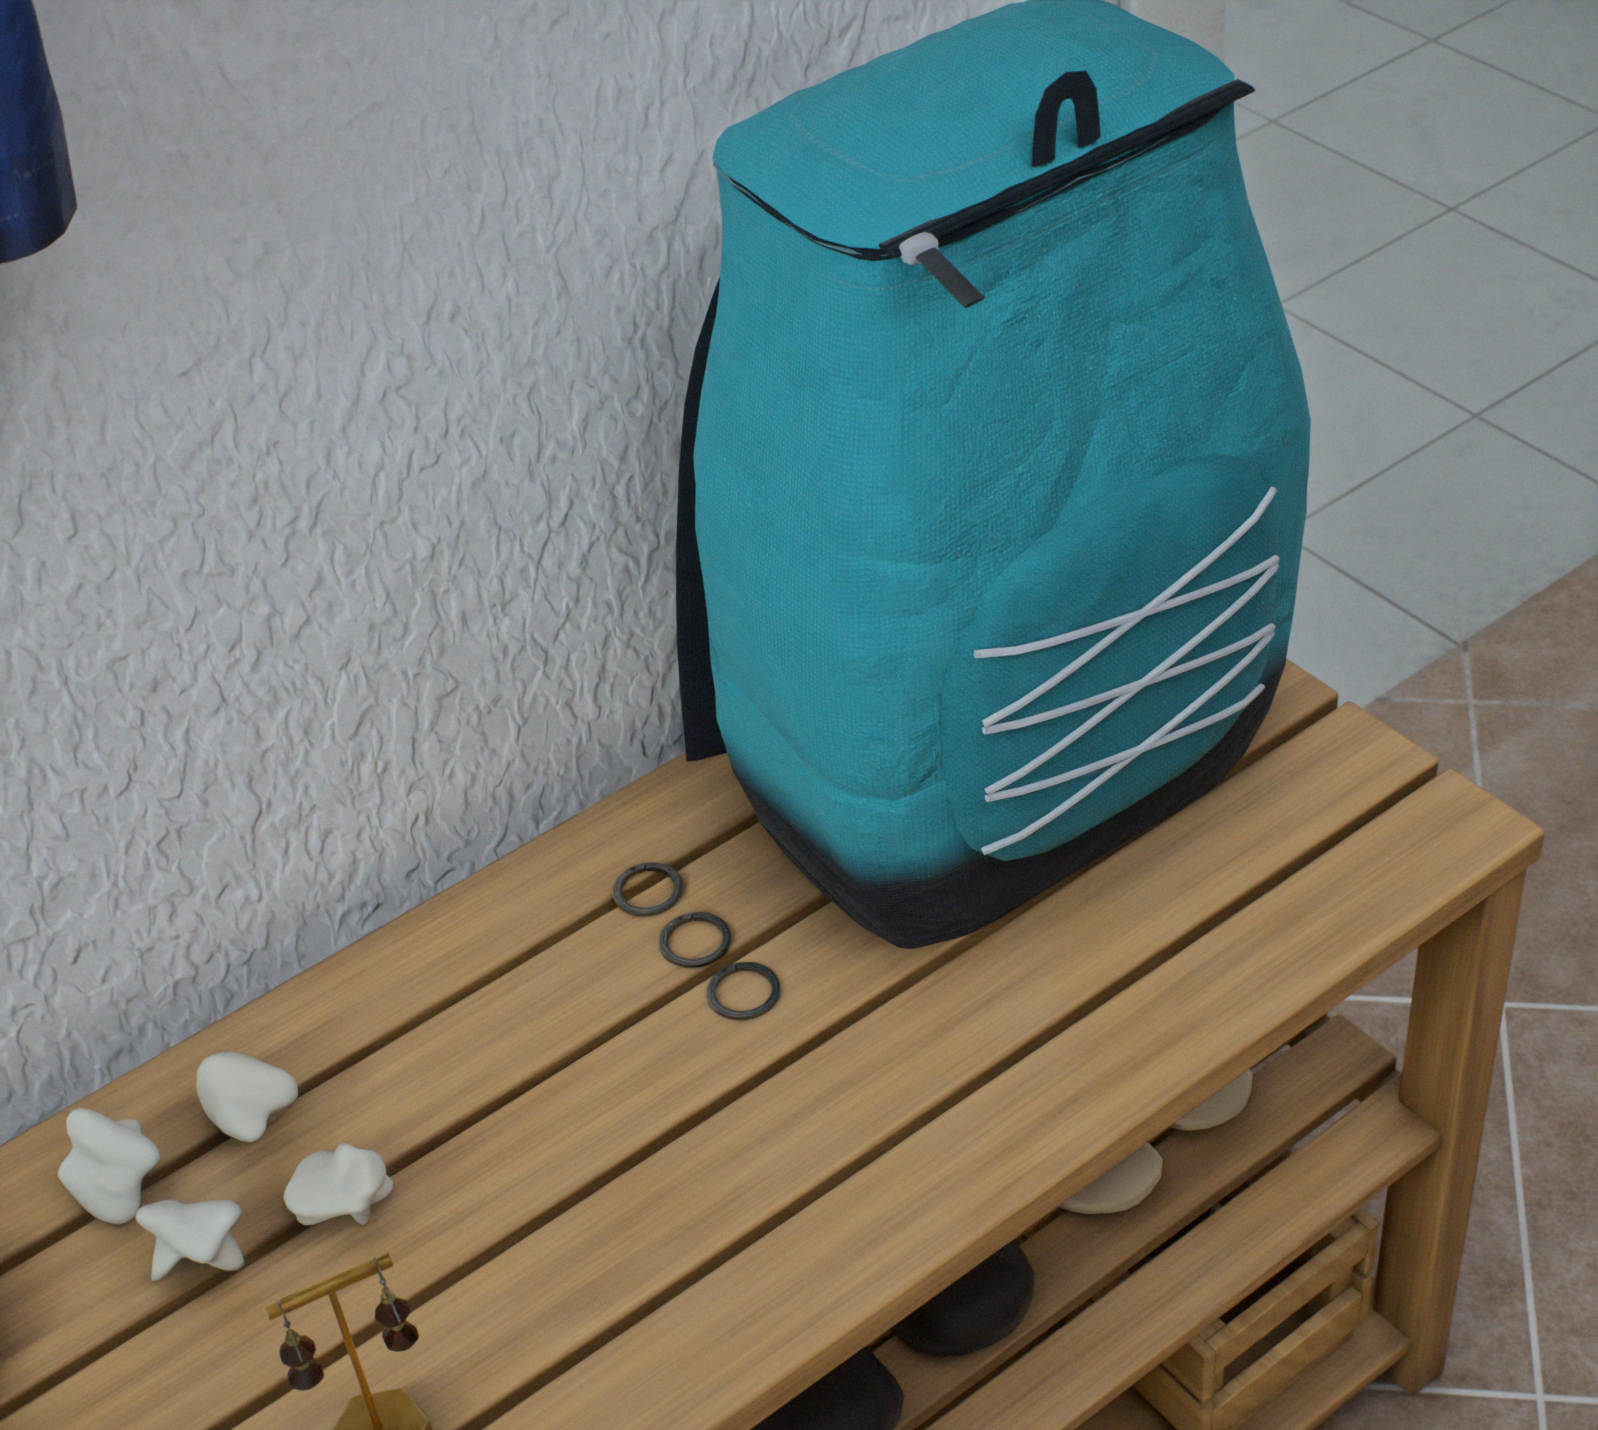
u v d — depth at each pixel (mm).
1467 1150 1411
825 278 1006
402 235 1083
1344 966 1195
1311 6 2892
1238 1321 1420
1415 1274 1487
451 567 1197
